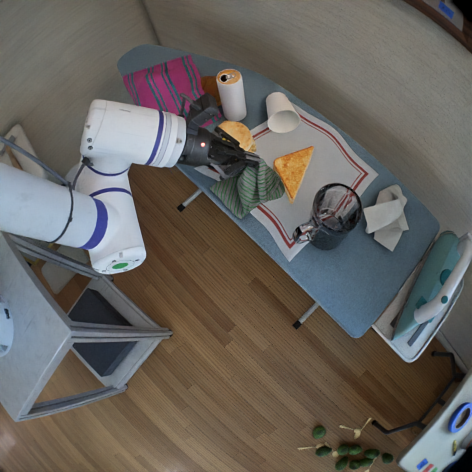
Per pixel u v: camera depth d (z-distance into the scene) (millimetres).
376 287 623
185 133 519
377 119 749
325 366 1374
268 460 1257
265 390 1380
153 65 884
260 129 761
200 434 1345
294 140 742
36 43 901
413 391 1245
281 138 747
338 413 1289
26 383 628
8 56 828
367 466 1142
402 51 484
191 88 781
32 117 1201
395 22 426
